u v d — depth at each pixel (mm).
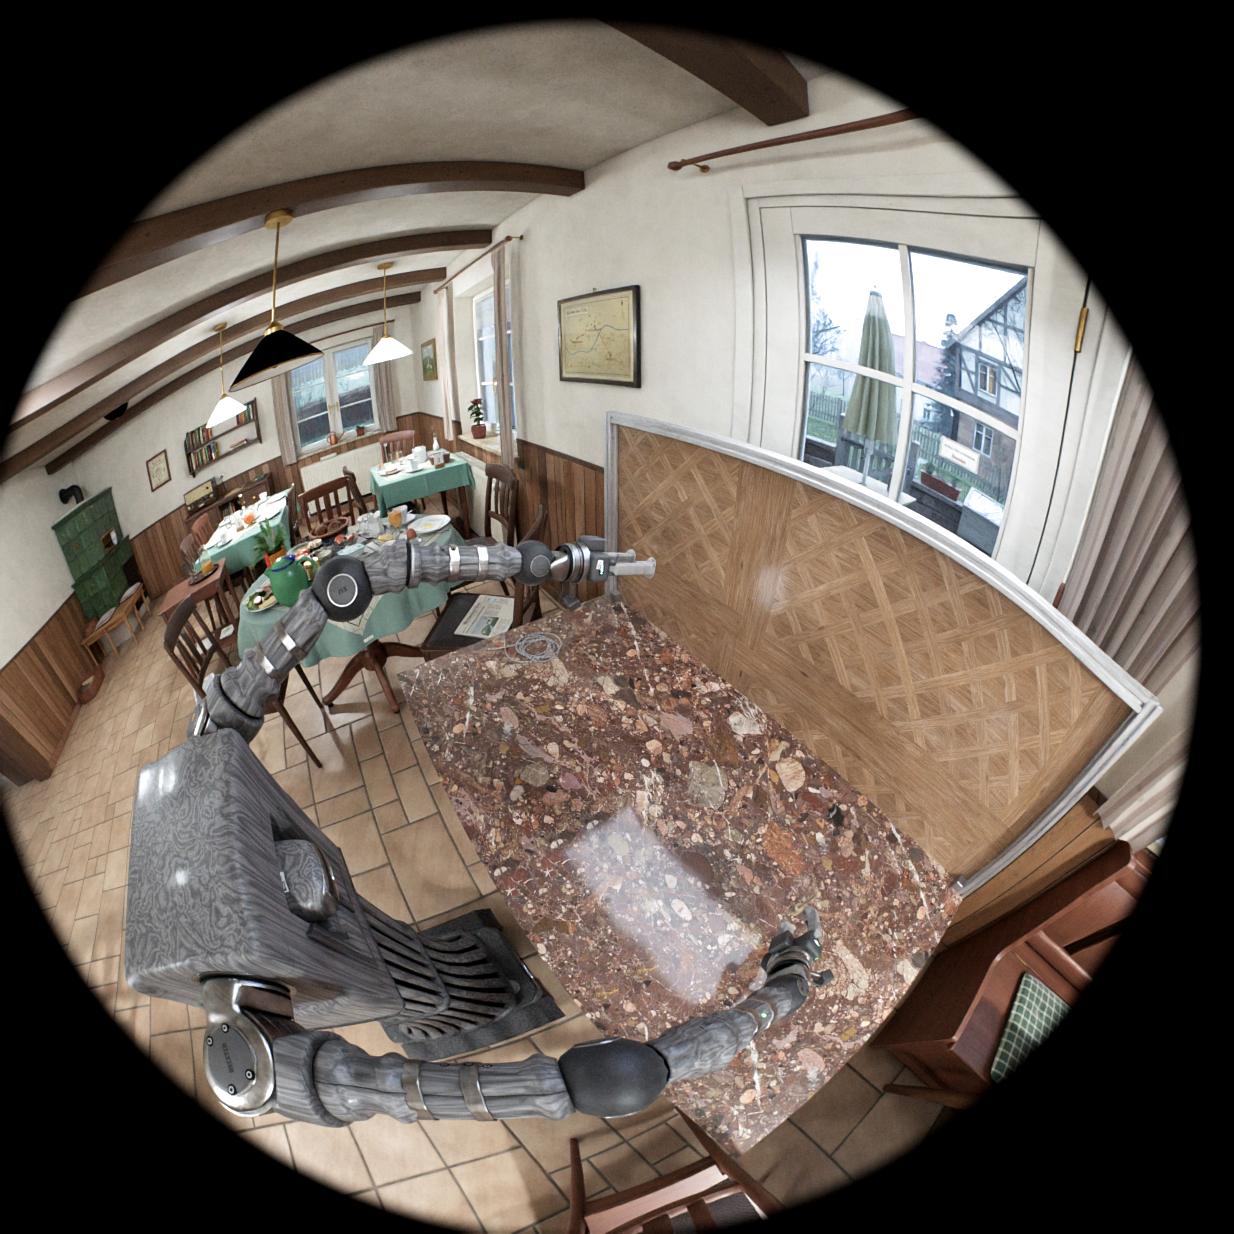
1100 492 232
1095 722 229
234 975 155
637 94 344
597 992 508
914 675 608
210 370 2246
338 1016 274
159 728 1675
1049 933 303
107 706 1697
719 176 597
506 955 940
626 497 1203
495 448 2742
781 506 770
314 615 482
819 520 703
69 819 763
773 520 801
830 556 710
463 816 802
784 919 584
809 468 655
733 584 969
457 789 855
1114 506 194
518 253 1614
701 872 692
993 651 440
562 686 1110
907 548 556
